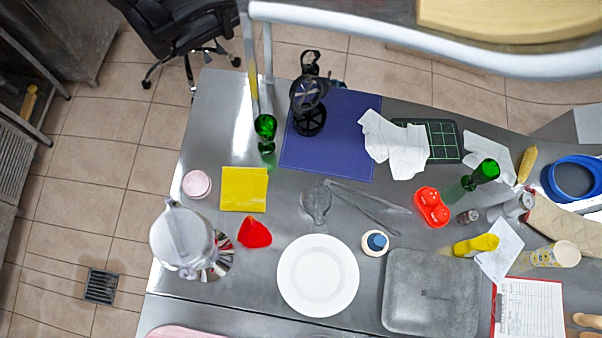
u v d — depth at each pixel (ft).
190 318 3.478
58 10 5.229
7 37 5.383
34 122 6.285
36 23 5.128
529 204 3.279
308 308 3.308
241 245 3.613
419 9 1.926
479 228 3.638
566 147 3.827
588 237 3.484
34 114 6.320
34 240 6.572
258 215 3.672
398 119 3.860
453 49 1.956
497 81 7.236
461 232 3.631
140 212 6.664
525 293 3.488
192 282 3.544
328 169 3.761
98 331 6.253
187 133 3.847
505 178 3.728
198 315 3.483
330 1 1.998
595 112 5.983
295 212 3.677
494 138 3.840
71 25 5.505
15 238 6.582
